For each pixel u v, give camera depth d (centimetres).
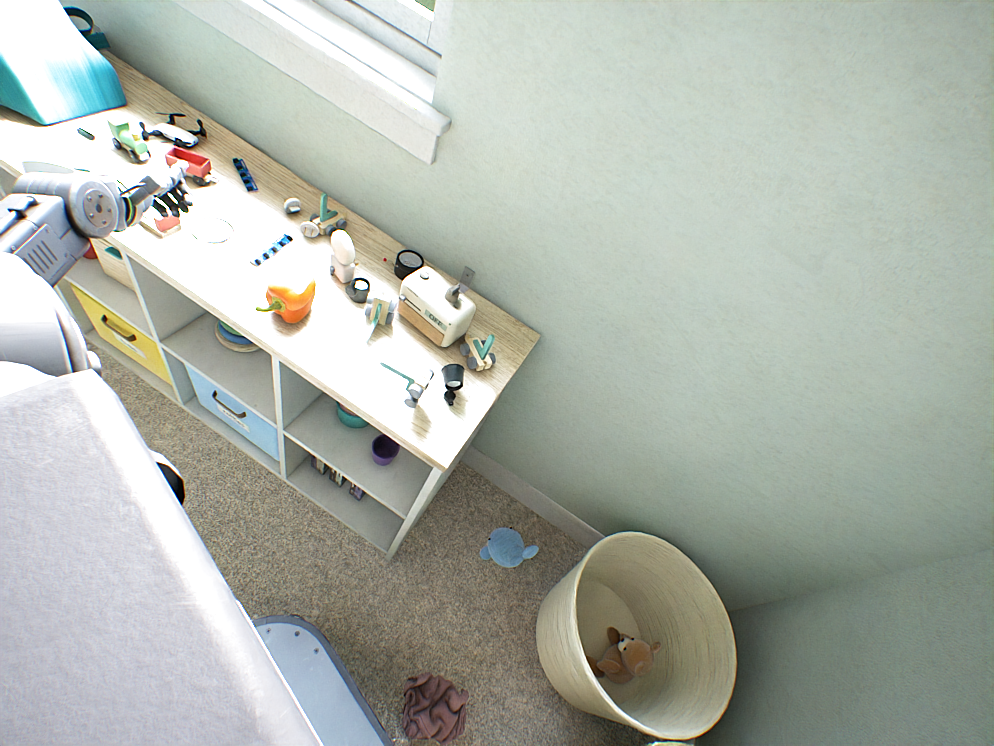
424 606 118.9
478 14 66.4
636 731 117.7
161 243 80.6
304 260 88.3
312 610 111.1
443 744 103.3
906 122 52.6
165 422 124.7
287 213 93.8
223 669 8.9
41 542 9.1
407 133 82.2
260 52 86.3
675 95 61.3
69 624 8.6
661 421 97.6
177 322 102.5
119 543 9.5
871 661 86.6
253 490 121.9
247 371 103.7
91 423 10.6
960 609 78.7
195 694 8.6
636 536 114.5
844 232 61.8
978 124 50.1
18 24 80.7
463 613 120.8
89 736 7.9
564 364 100.6
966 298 60.0
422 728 101.1
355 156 92.5
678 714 103.0
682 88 60.5
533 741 109.9
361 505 121.6
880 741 77.5
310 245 90.9
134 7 95.6
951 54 47.9
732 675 102.2
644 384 93.6
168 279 78.7
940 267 59.3
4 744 7.5
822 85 54.0
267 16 78.6
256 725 8.6
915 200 56.4
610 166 70.7
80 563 9.1
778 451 88.4
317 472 122.9
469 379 84.4
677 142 64.5
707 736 109.9
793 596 112.1
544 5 62.0
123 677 8.4
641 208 72.4
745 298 73.4
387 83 77.9
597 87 65.0
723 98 59.1
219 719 8.5
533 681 116.9
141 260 79.1
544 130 72.0
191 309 103.9
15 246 45.0
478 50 69.4
